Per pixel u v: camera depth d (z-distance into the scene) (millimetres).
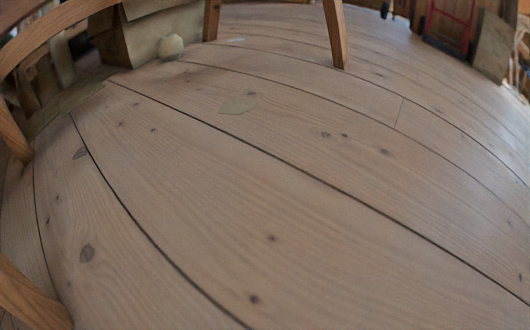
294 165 229
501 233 152
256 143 251
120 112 321
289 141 253
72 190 209
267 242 176
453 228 170
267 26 700
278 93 326
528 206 167
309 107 300
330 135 260
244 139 256
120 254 162
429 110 322
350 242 173
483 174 220
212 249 171
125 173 226
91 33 455
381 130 270
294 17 888
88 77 530
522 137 330
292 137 257
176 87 360
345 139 256
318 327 129
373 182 213
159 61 486
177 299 142
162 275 154
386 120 288
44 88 469
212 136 261
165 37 427
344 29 360
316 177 219
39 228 166
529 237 131
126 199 202
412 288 139
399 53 577
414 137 266
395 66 465
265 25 716
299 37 578
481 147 264
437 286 135
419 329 114
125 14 350
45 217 178
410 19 1231
